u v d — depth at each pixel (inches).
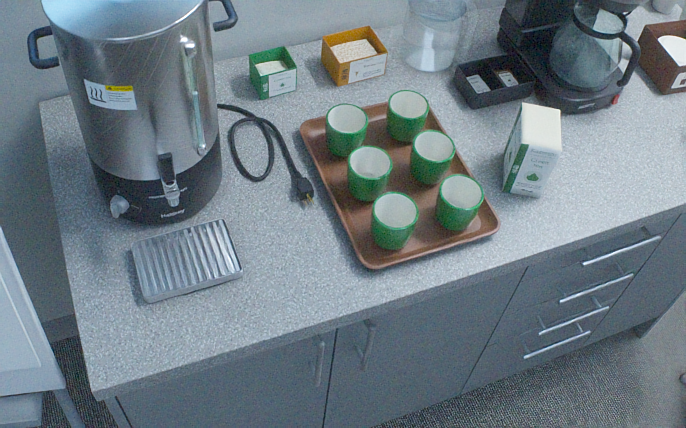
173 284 43.96
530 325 63.96
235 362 46.92
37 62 36.23
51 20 34.21
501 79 56.55
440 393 69.79
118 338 41.56
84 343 41.17
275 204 48.33
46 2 34.90
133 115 38.10
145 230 46.27
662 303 76.40
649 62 58.98
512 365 71.80
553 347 66.39
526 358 65.60
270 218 47.61
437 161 47.52
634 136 54.96
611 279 58.80
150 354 41.14
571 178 51.78
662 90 58.15
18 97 52.03
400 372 60.46
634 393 80.55
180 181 43.70
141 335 41.81
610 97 55.48
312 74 56.18
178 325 42.41
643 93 58.13
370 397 62.70
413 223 44.36
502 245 47.72
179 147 41.43
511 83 56.30
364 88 55.67
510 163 49.21
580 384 80.84
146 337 41.76
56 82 52.43
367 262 45.19
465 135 53.49
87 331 41.64
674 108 57.38
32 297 71.90
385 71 57.03
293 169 49.75
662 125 56.01
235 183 49.14
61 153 49.59
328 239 46.96
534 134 46.99
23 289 38.10
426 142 50.03
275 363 49.41
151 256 45.04
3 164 56.54
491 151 52.73
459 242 46.54
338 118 50.99
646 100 57.64
